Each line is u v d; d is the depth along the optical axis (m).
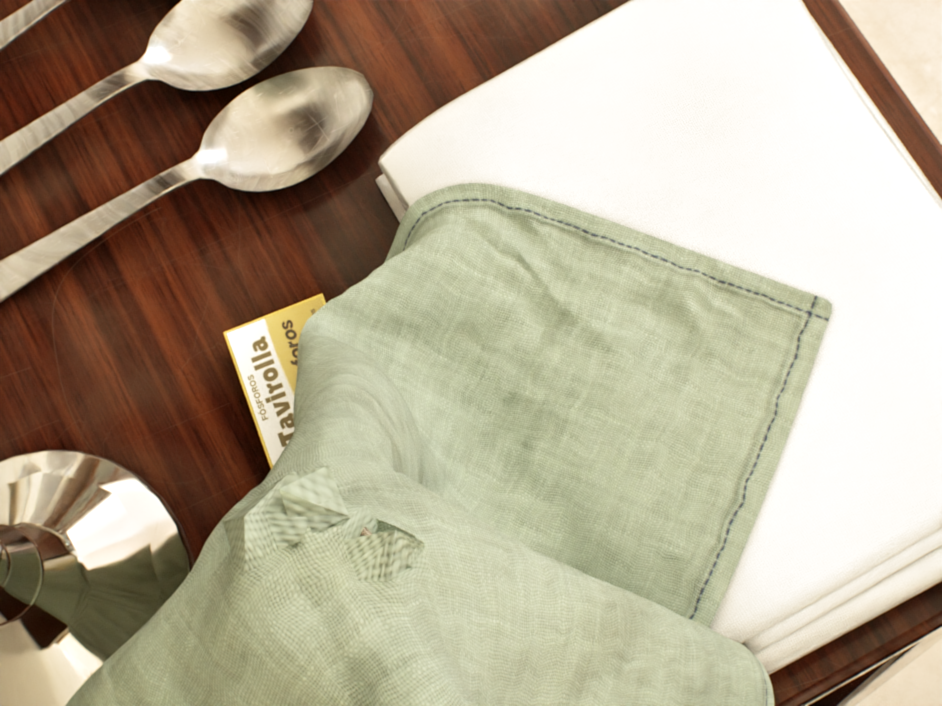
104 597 0.564
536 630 0.383
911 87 1.453
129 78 0.622
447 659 0.343
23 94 0.646
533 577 0.384
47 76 0.647
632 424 0.542
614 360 0.548
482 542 0.372
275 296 0.610
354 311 0.543
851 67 0.607
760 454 0.534
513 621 0.374
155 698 0.371
